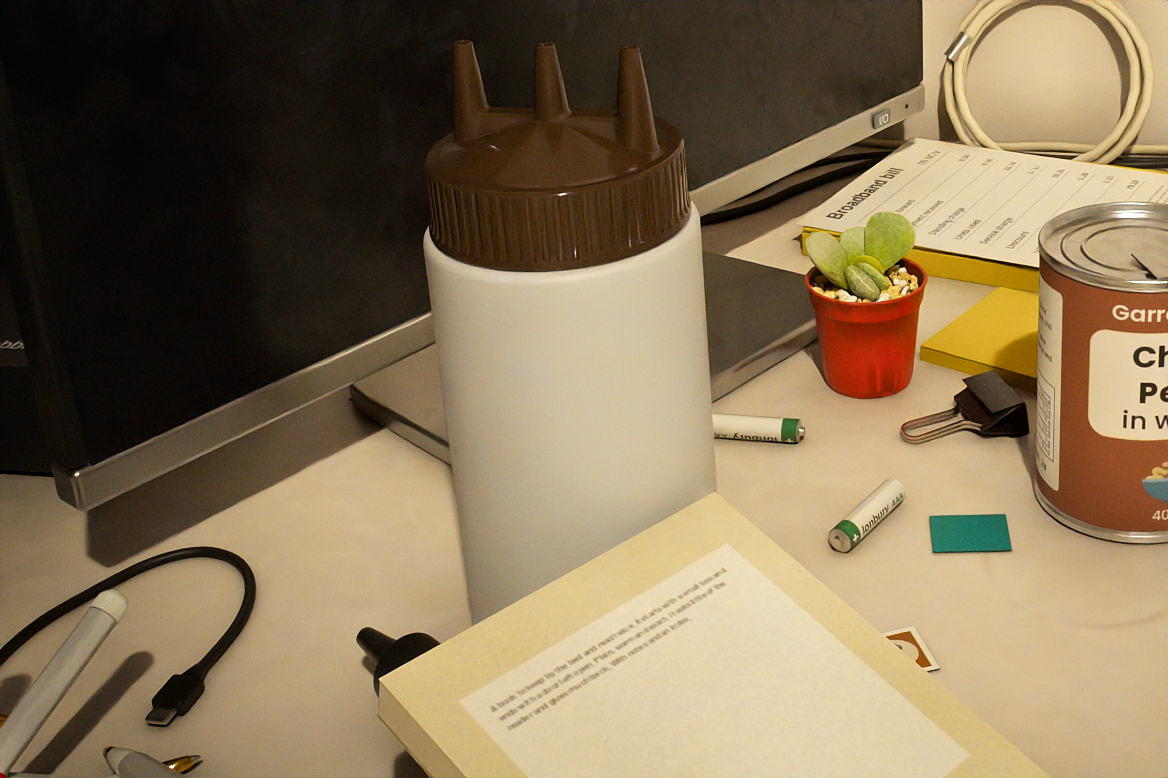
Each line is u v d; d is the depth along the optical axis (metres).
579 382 0.520
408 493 0.691
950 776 0.473
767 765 0.466
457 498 0.566
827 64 0.879
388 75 0.656
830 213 0.913
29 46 0.541
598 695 0.477
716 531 0.539
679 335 0.536
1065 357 0.625
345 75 0.640
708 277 0.852
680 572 0.522
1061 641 0.584
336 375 0.665
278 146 0.623
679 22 0.782
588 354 0.517
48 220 0.558
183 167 0.593
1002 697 0.557
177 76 0.584
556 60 0.527
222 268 0.614
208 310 0.613
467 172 0.516
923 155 0.991
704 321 0.557
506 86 0.706
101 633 0.527
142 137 0.578
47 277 0.562
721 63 0.812
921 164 0.977
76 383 0.578
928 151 0.997
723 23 0.807
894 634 0.589
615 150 0.523
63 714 0.568
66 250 0.565
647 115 0.524
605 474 0.533
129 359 0.592
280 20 0.612
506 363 0.519
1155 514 0.631
